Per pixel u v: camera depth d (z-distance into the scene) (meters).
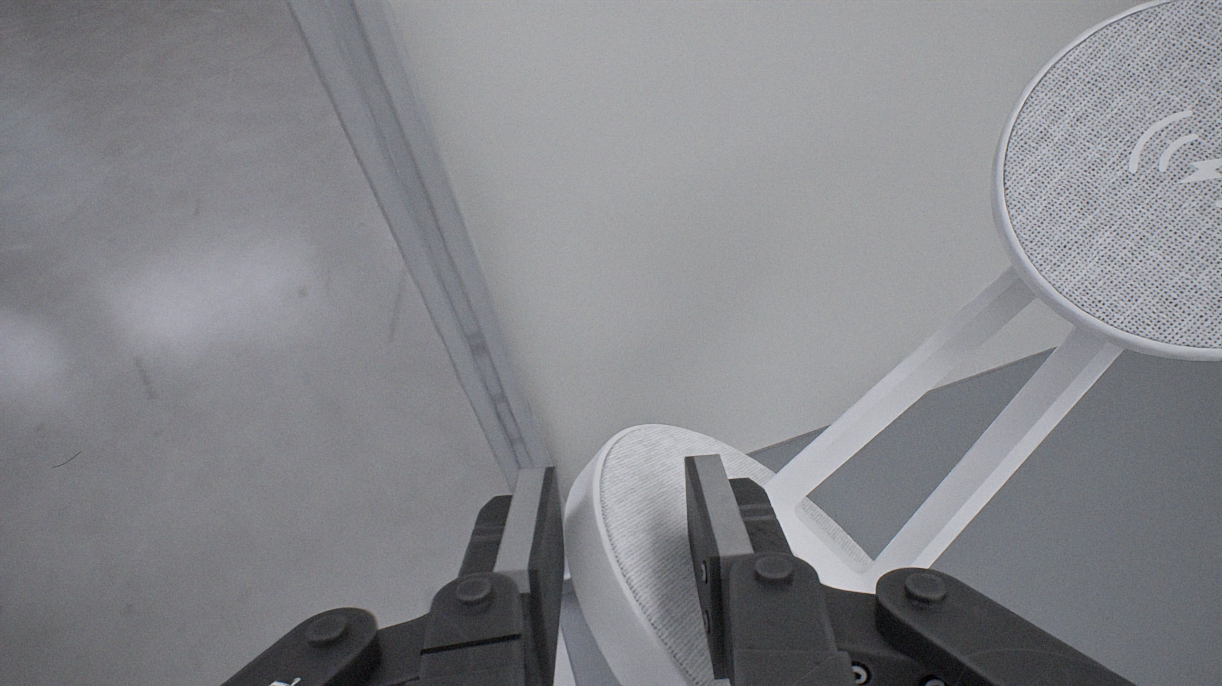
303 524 1.204
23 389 1.481
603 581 0.128
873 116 0.249
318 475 1.263
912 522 0.157
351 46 0.165
